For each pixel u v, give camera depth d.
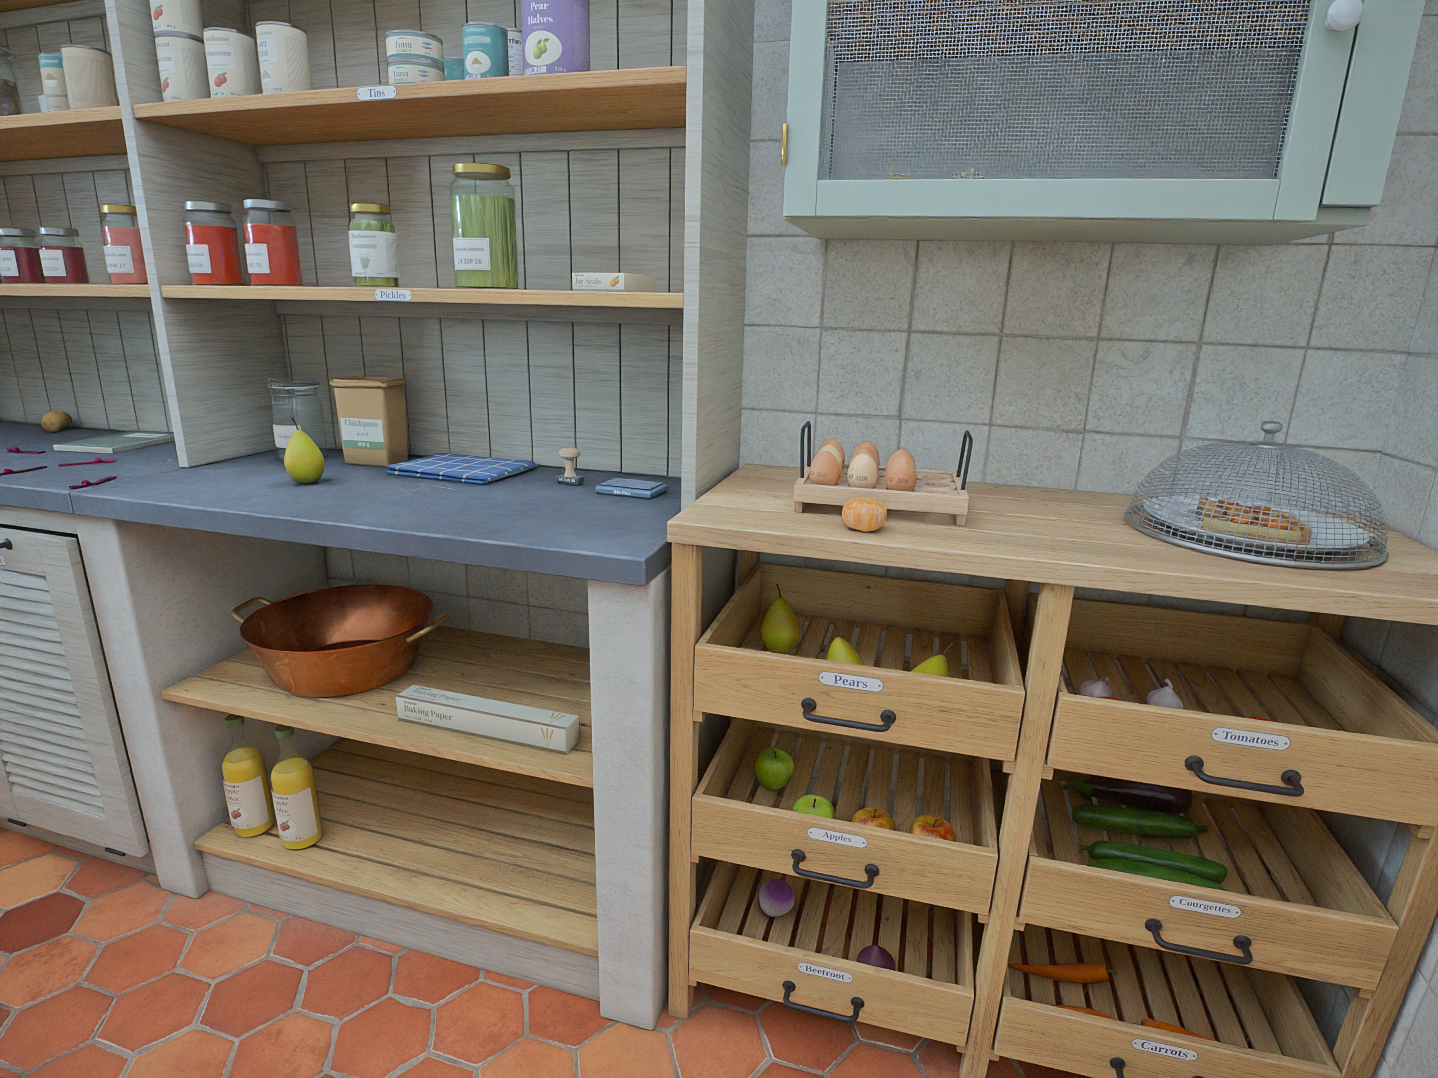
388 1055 1.245
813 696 1.080
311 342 1.651
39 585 1.392
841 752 1.483
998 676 1.209
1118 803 1.327
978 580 1.419
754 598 1.427
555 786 1.754
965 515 1.066
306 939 1.468
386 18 1.411
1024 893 1.078
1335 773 0.919
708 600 1.356
